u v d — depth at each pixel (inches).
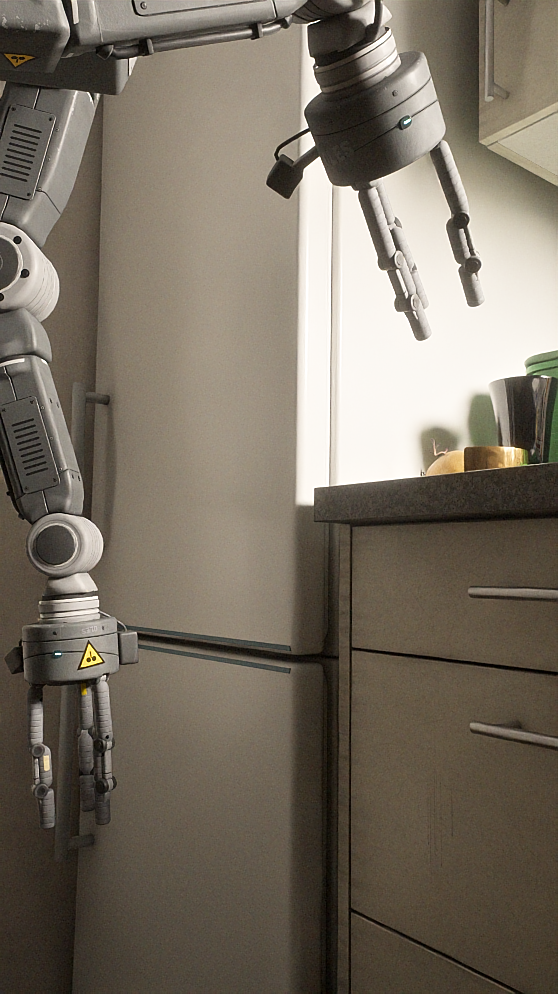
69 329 55.07
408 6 44.32
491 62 42.17
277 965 36.44
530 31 42.37
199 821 41.85
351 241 40.56
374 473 40.67
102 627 33.79
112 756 49.42
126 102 53.55
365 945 34.54
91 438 55.62
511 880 29.30
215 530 42.46
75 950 51.33
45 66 20.47
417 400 43.07
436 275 44.65
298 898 36.09
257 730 38.63
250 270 41.52
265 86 41.52
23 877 51.06
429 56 45.25
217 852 40.47
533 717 28.98
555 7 41.31
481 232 47.46
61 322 54.73
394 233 28.76
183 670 43.96
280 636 37.75
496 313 47.97
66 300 55.06
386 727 34.36
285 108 40.09
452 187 26.36
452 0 46.82
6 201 34.96
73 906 53.01
